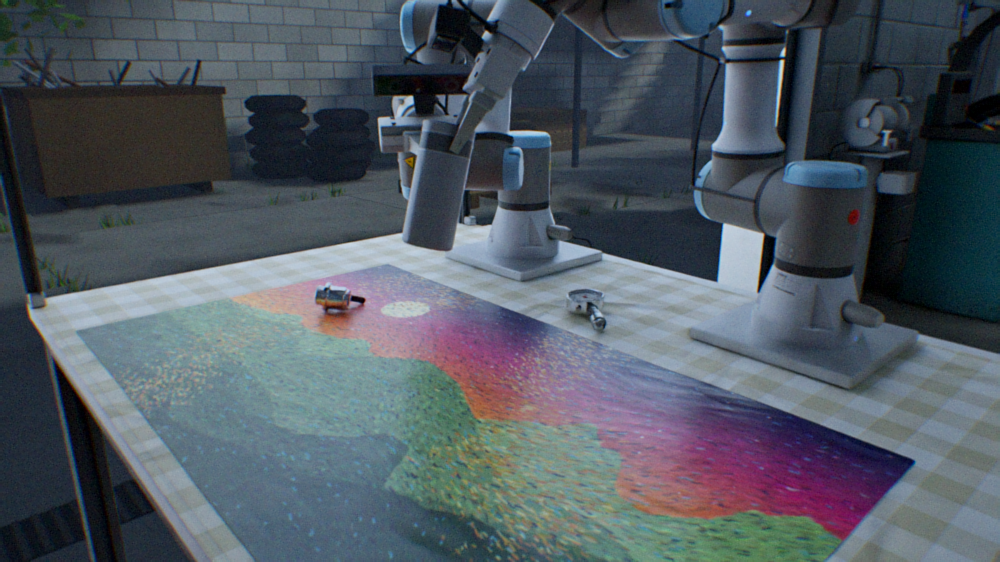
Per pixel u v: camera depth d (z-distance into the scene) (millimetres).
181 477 576
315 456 606
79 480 1051
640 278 1121
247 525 515
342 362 797
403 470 585
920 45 3673
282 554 484
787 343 816
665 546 494
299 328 900
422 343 853
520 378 758
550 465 593
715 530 511
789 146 2794
